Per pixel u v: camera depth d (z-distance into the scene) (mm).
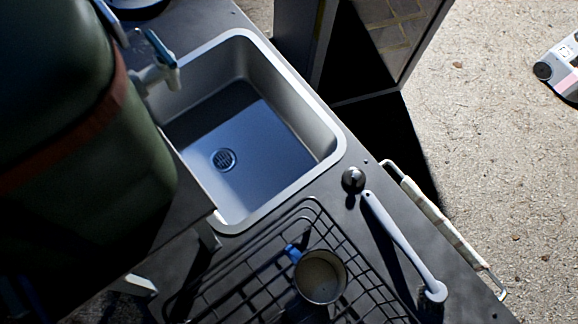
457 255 775
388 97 1863
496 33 2014
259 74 975
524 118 1862
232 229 768
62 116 277
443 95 1881
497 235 1674
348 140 842
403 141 1794
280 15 1686
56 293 506
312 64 1446
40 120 267
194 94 983
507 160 1788
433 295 714
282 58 900
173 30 911
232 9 938
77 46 272
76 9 279
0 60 254
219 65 961
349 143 840
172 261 746
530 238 1677
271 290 738
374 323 727
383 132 1803
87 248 465
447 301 746
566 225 1702
